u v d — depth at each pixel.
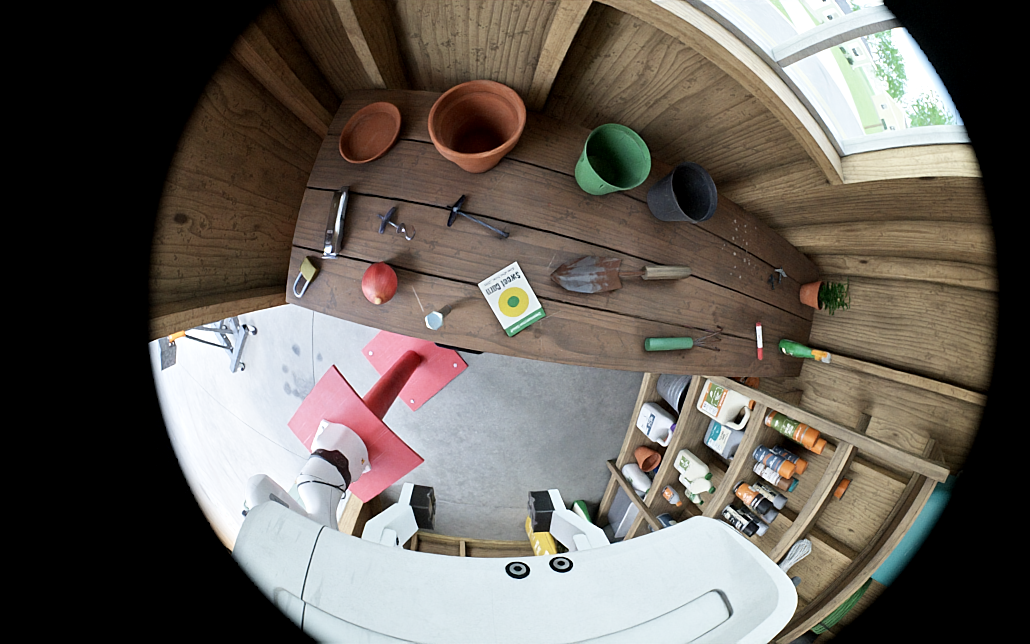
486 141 0.461
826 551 0.369
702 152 0.619
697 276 0.649
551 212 0.524
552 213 0.525
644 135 0.628
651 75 0.395
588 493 1.662
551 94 0.526
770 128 0.406
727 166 0.638
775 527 0.748
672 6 0.179
